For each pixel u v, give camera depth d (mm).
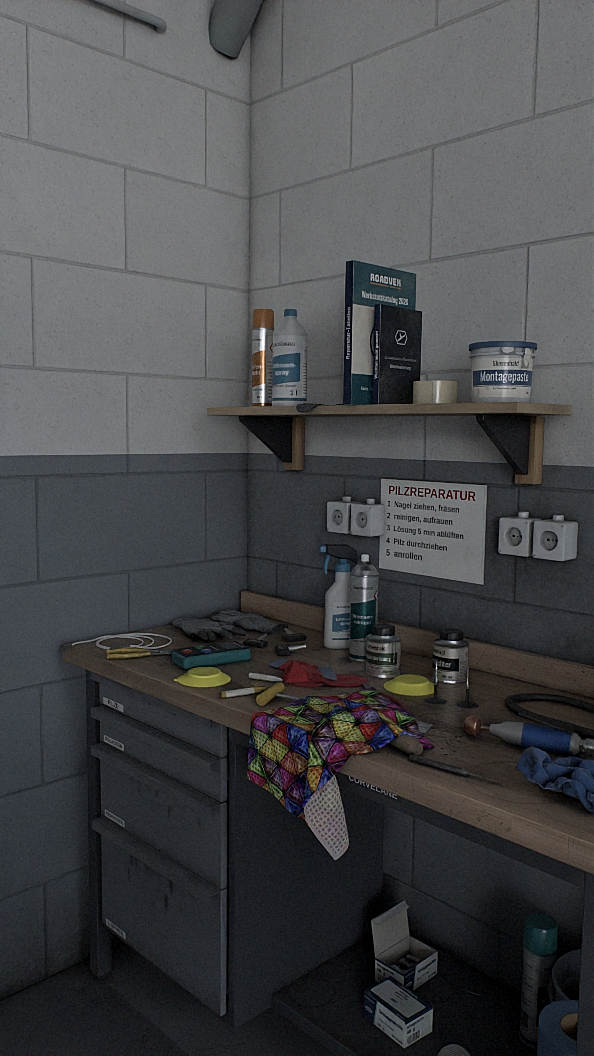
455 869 1986
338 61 2083
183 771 1778
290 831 1806
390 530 2055
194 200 2222
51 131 1933
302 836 1833
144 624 2227
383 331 1792
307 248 2200
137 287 2125
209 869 1735
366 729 1413
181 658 1828
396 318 1820
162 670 1816
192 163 2207
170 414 2227
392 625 1815
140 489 2182
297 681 1721
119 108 2047
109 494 2120
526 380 1618
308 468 2250
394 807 1362
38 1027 1941
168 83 2136
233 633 2155
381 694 1630
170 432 2232
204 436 2311
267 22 2252
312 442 2233
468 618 1914
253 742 1530
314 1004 1776
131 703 1907
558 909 1797
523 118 1735
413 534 2005
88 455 2070
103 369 2078
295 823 1815
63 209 1970
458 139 1850
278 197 2265
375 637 1797
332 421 2176
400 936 1912
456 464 1910
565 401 1710
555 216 1699
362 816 1970
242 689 1651
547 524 1699
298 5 2167
